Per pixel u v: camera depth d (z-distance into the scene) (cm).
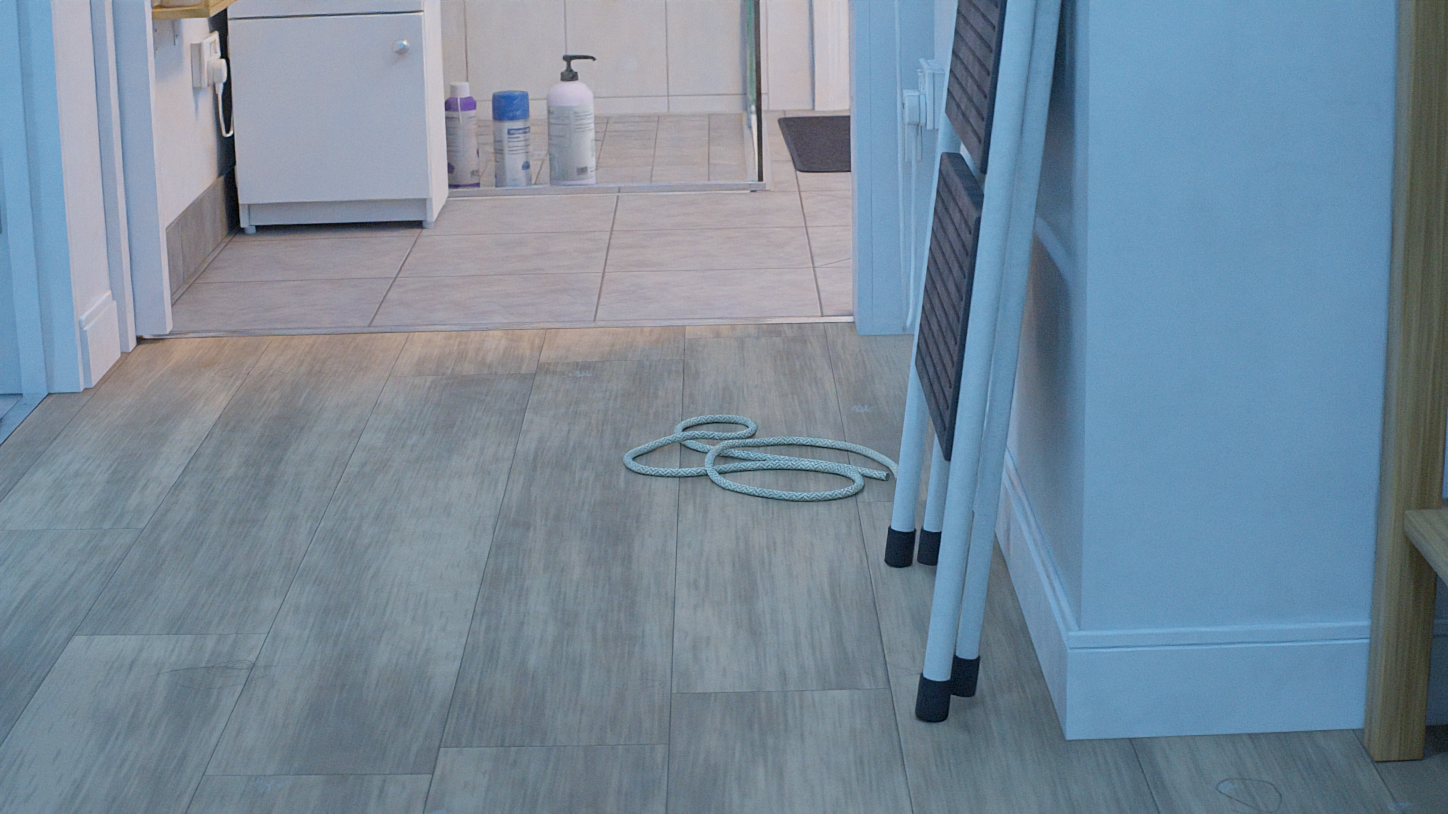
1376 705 190.1
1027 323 226.8
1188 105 184.8
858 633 221.8
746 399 297.4
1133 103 184.7
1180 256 187.9
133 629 225.9
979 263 192.1
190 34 376.2
